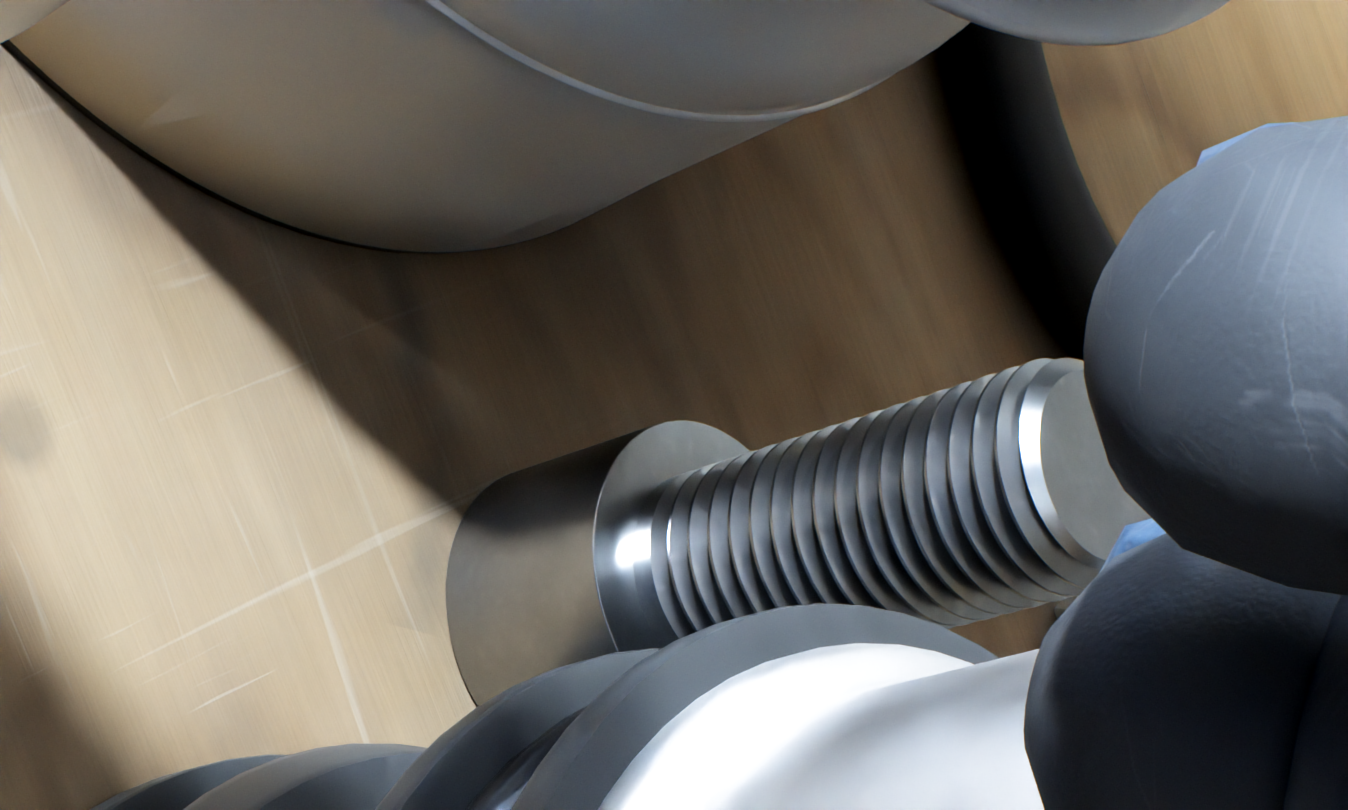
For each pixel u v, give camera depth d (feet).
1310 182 0.456
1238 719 0.520
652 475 1.035
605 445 1.044
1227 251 0.458
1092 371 0.482
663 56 0.939
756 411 1.175
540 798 0.752
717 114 0.984
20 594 0.951
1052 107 1.259
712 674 0.791
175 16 0.947
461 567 1.057
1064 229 1.259
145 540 0.985
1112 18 0.926
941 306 1.255
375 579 1.043
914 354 1.239
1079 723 0.537
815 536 0.977
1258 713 0.519
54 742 0.951
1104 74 1.349
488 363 1.091
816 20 0.957
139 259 1.000
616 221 1.142
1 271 0.965
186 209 1.015
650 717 0.775
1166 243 0.465
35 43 0.973
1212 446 0.461
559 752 0.764
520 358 1.101
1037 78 1.254
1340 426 0.450
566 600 1.021
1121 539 0.571
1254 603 0.526
